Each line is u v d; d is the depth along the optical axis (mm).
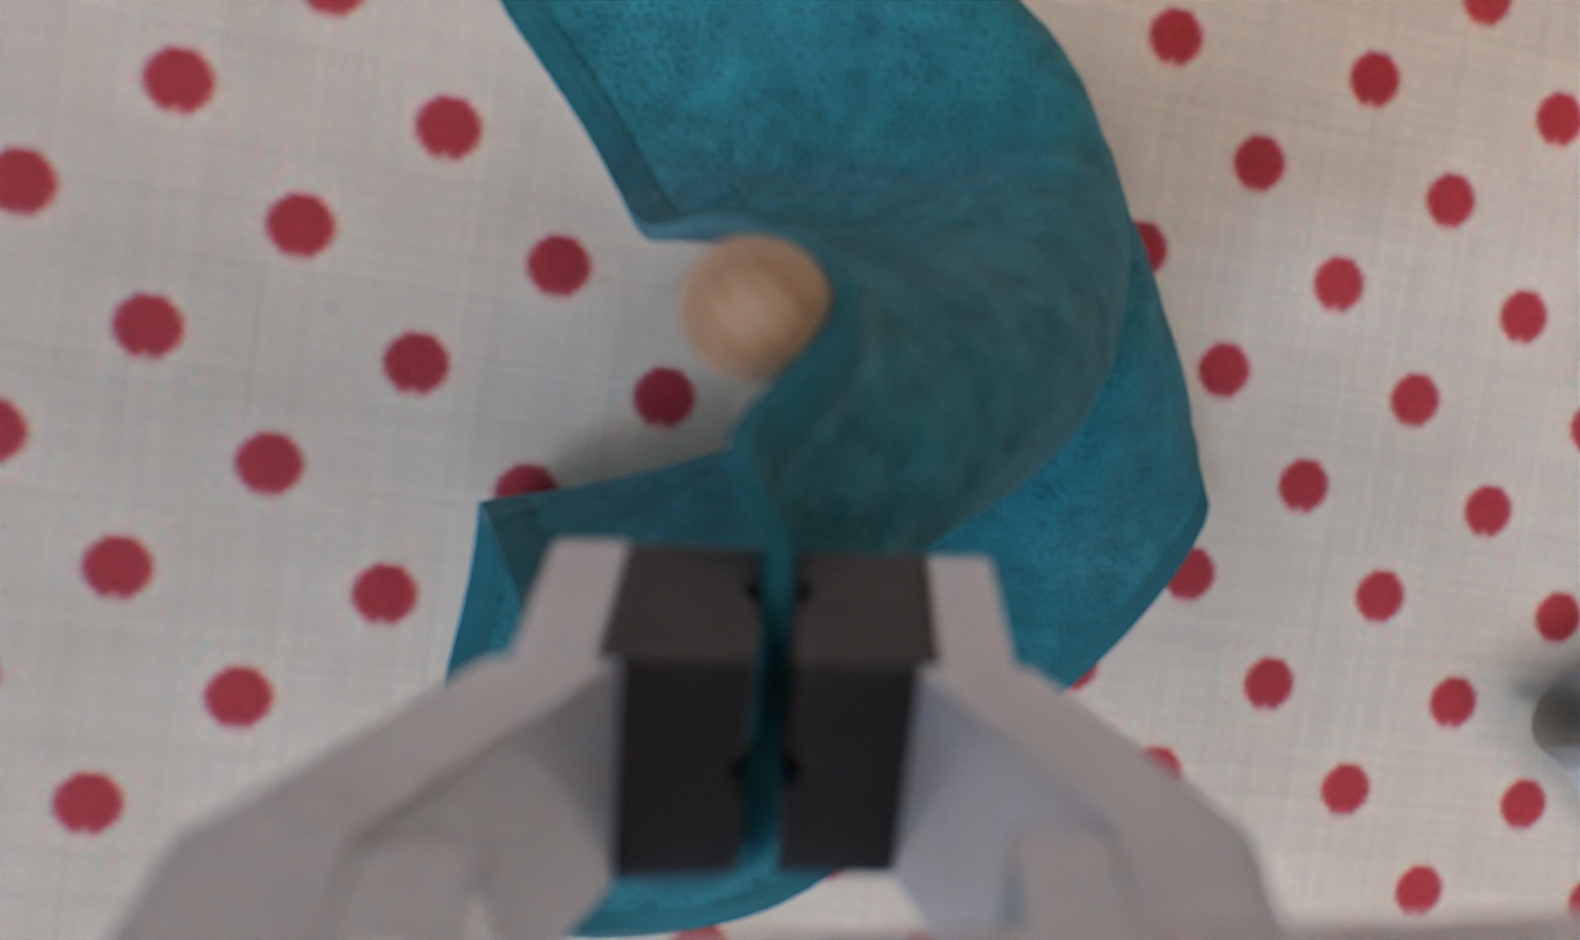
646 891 207
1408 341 230
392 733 69
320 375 194
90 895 194
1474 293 232
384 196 194
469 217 196
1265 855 233
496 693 74
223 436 192
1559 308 236
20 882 192
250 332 192
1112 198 185
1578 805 246
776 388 100
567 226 200
